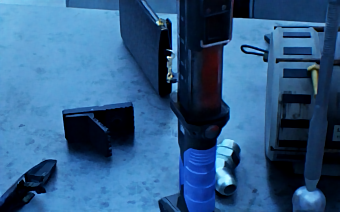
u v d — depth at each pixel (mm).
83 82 1122
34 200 911
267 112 903
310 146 751
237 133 968
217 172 870
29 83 1141
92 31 1253
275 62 817
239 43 1156
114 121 992
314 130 737
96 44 1214
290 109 804
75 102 1080
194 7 630
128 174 928
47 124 1043
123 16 1168
